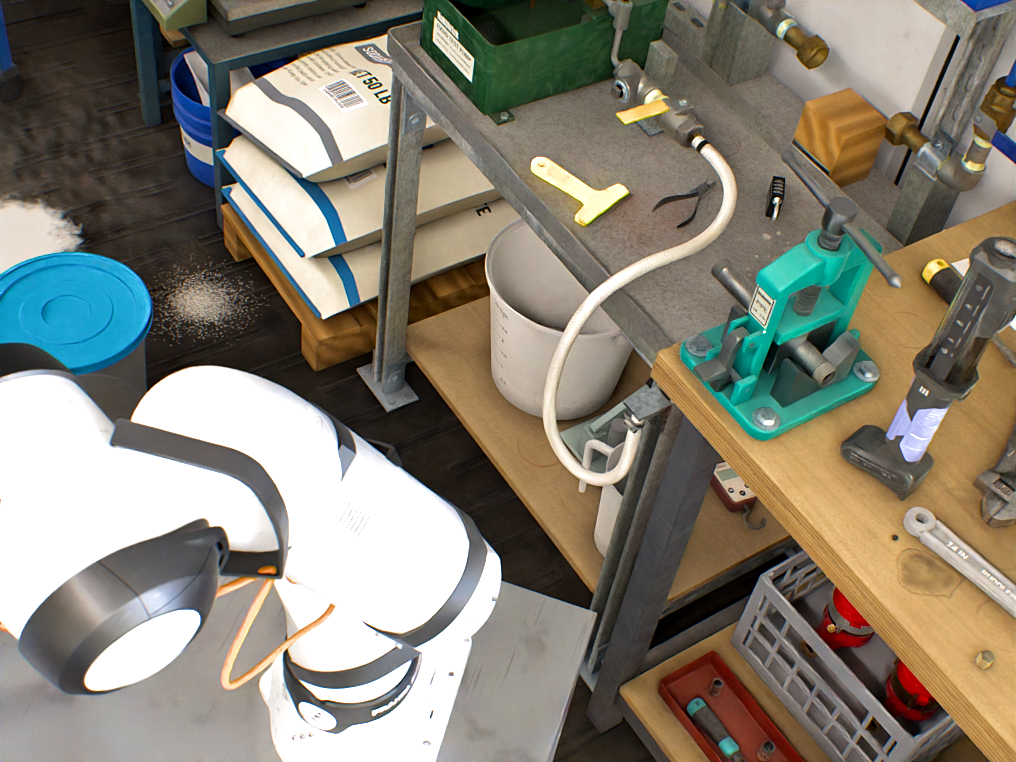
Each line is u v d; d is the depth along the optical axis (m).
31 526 0.729
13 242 2.795
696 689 2.160
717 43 2.187
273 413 0.829
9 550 0.729
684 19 2.290
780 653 2.219
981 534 1.506
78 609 0.714
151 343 2.677
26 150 2.977
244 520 0.835
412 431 2.631
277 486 0.829
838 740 2.132
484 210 2.740
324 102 2.464
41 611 0.718
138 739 1.295
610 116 2.082
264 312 2.773
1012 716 1.360
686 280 1.871
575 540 2.363
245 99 2.577
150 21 2.893
